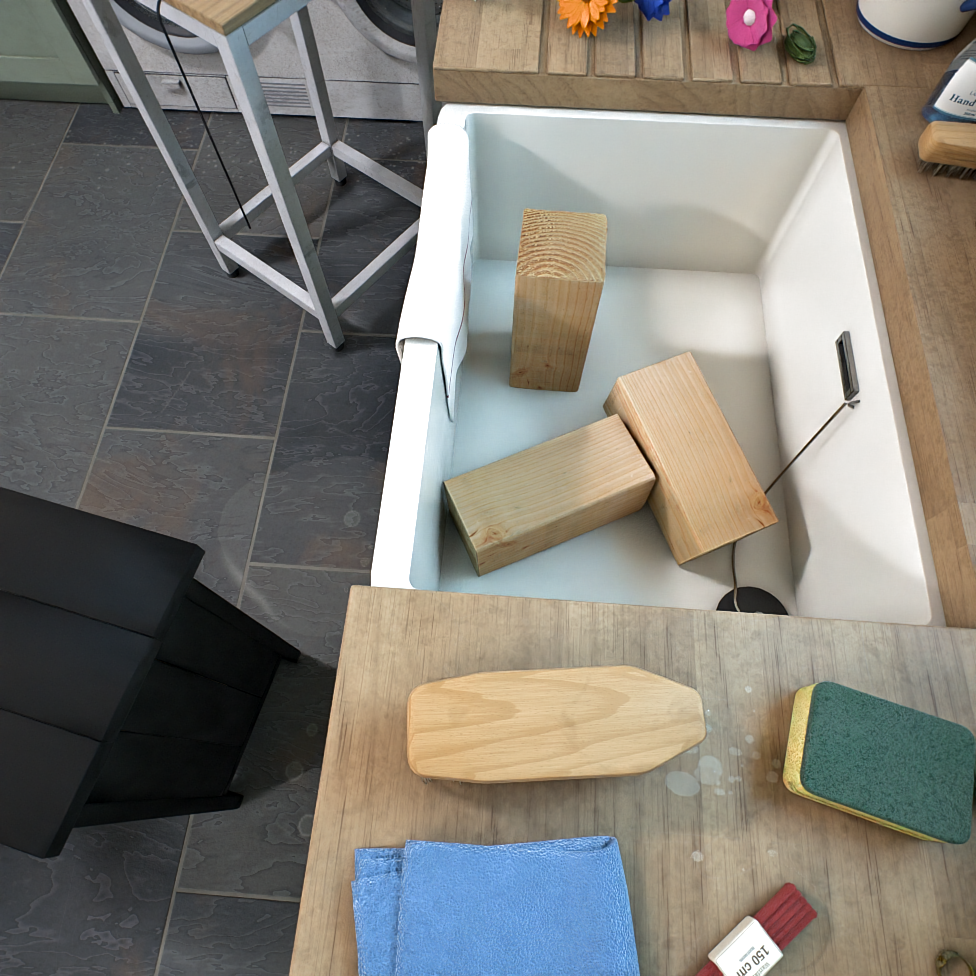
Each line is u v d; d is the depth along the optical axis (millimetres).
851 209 671
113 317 1677
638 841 408
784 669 448
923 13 663
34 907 1171
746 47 694
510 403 834
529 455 707
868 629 458
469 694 392
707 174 775
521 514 679
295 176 1689
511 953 377
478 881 388
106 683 738
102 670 744
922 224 603
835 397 676
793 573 742
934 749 396
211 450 1526
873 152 651
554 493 688
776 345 835
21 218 1809
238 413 1565
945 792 387
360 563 1418
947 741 398
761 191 791
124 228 1793
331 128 1691
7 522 814
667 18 721
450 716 387
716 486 683
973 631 458
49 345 1643
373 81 1828
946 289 574
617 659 451
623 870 394
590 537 763
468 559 753
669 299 897
